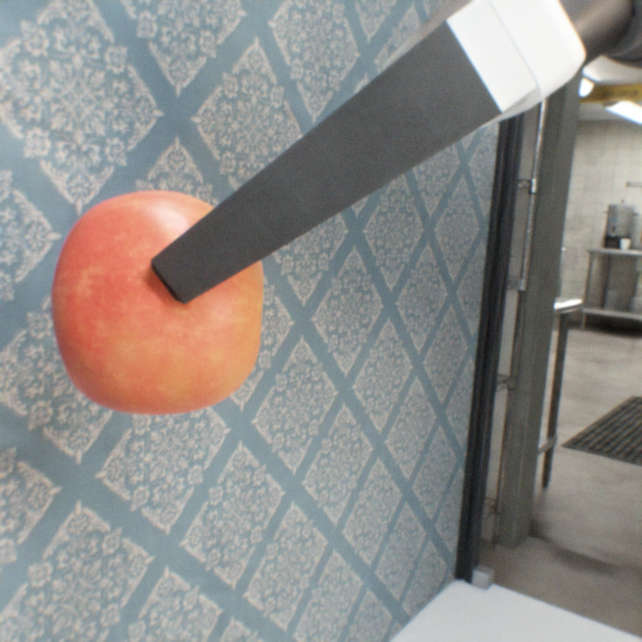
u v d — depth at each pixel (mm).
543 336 2701
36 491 350
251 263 223
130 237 240
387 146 209
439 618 755
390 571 692
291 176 214
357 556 632
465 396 783
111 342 238
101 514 386
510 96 203
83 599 385
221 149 419
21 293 328
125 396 249
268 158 454
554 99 2516
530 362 2666
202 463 446
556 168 2541
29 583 355
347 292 554
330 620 609
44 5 317
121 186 364
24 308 330
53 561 365
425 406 702
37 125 322
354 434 596
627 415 4671
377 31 535
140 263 236
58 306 245
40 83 321
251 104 434
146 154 374
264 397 487
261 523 506
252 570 506
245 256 223
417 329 663
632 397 5141
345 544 611
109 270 237
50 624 369
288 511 532
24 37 312
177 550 439
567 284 8509
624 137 7981
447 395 742
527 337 2661
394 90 204
